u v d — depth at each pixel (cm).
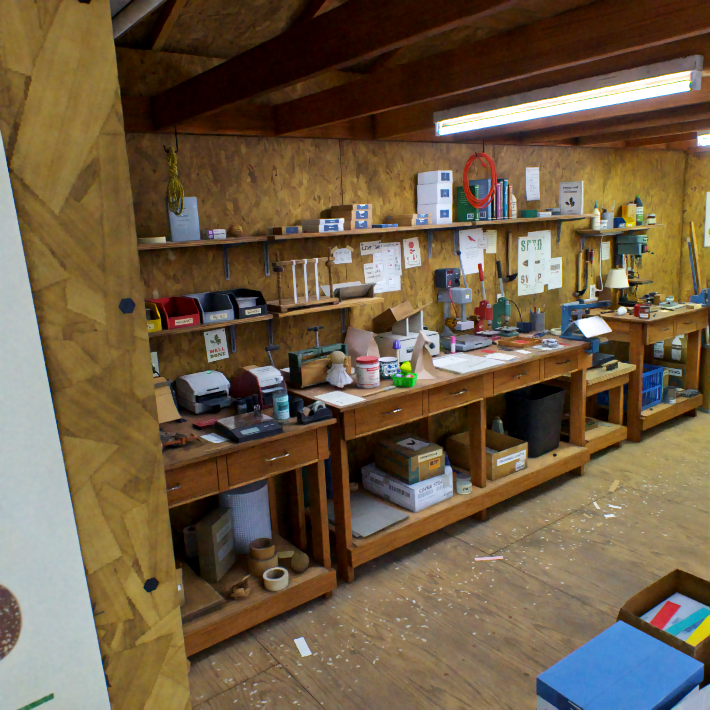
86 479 31.7
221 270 311.0
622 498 379.5
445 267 400.7
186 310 290.2
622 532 340.6
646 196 526.9
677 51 218.9
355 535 306.9
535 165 439.1
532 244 447.9
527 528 349.9
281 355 337.6
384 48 157.4
